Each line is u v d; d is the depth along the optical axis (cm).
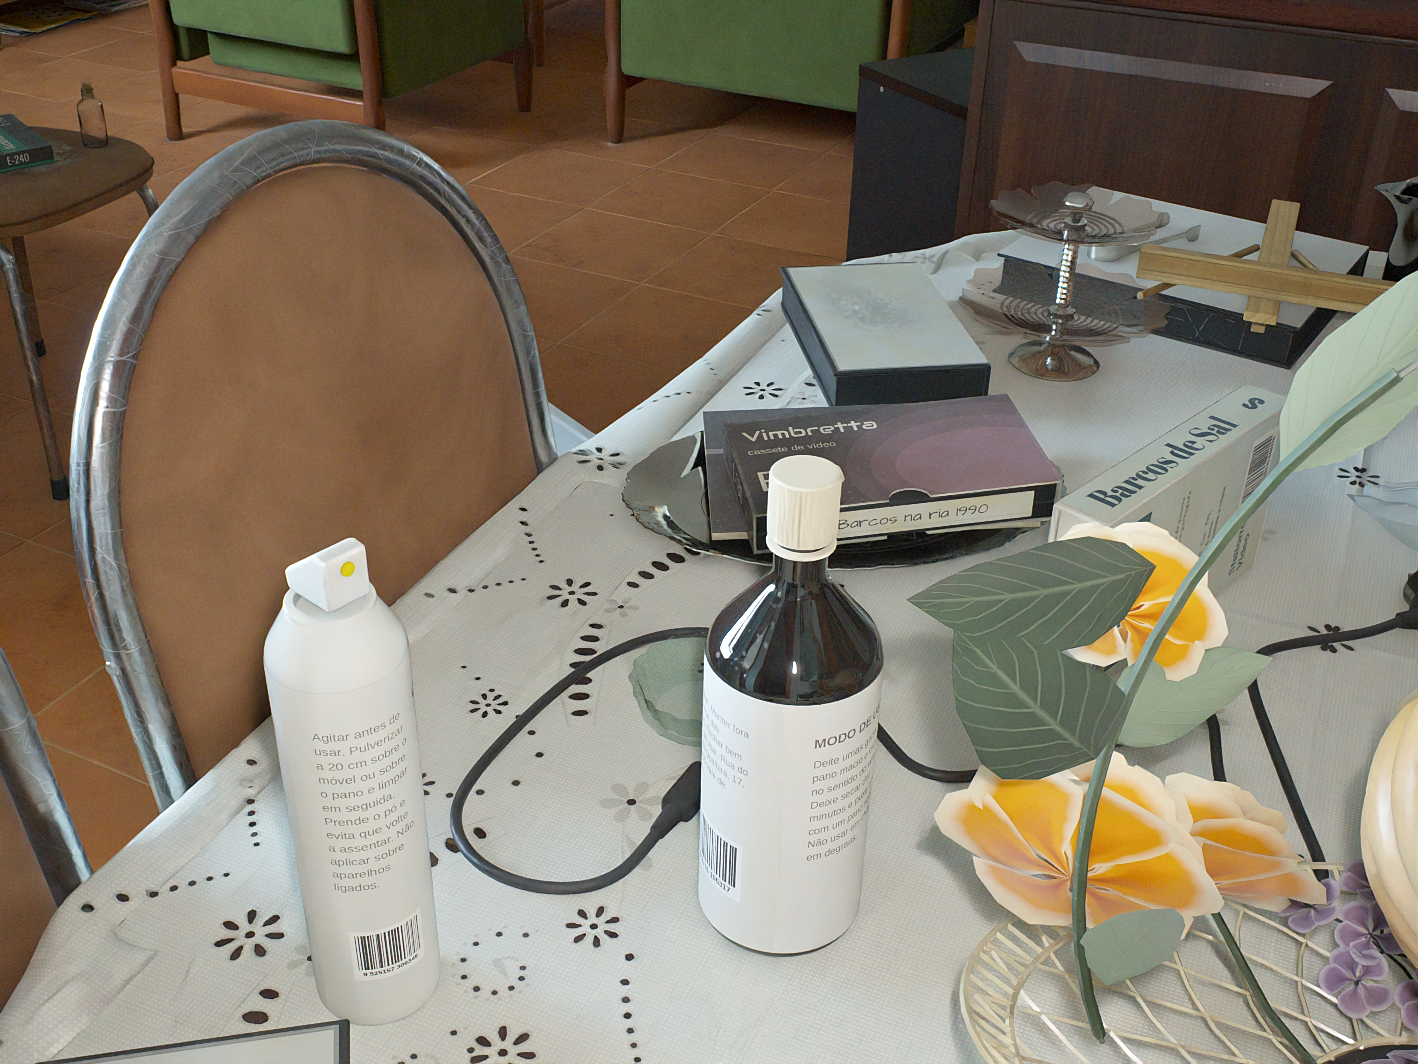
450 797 76.7
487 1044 63.9
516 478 100.5
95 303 308.9
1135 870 49.6
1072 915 50.0
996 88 205.3
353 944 61.3
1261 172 196.2
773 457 96.7
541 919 69.5
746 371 118.0
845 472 95.2
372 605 55.4
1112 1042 64.3
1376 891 49.5
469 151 394.4
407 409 89.7
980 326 125.9
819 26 360.0
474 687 83.8
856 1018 65.1
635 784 77.3
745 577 93.5
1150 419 112.5
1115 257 128.7
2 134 242.0
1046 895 52.9
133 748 193.7
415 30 366.9
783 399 113.9
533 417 102.8
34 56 460.0
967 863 73.2
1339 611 91.9
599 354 294.0
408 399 89.7
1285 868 55.7
